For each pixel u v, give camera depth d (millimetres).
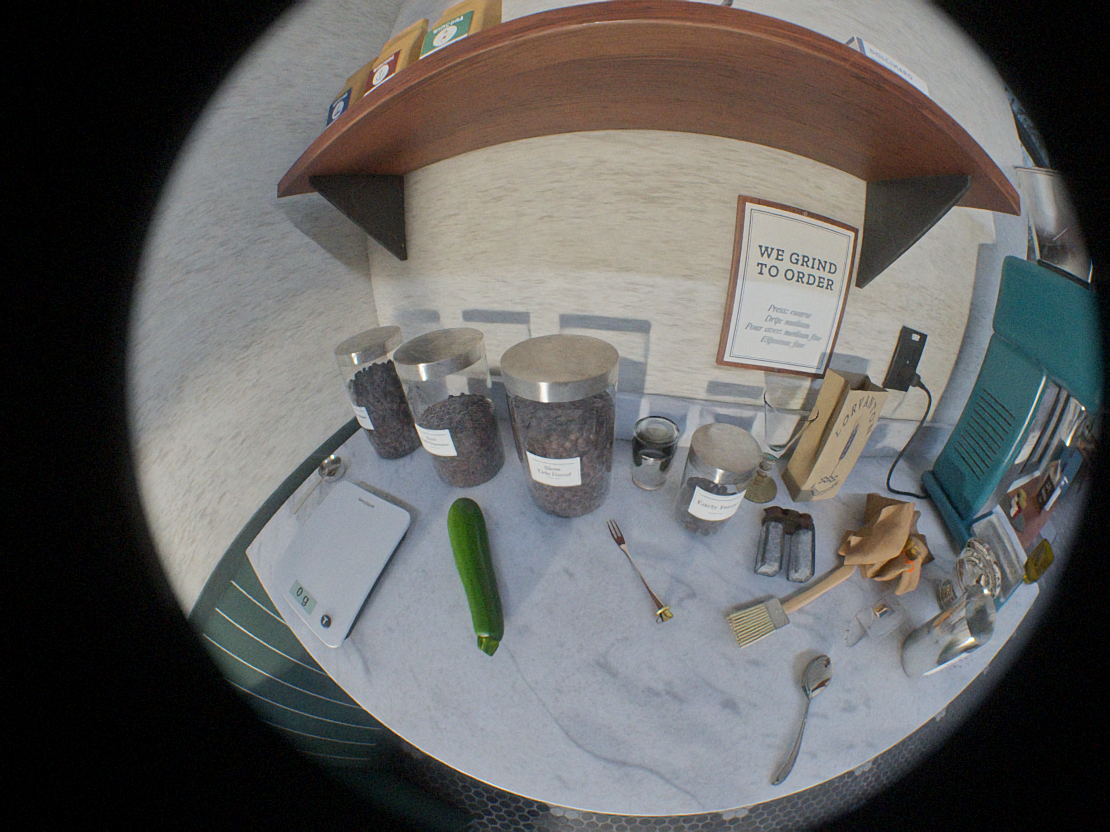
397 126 168
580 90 183
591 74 153
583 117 251
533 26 85
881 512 242
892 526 216
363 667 105
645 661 189
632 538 330
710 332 413
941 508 246
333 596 147
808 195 289
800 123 173
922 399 371
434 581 239
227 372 144
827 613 198
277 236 201
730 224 337
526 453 314
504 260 413
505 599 241
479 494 373
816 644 168
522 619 223
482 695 134
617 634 217
